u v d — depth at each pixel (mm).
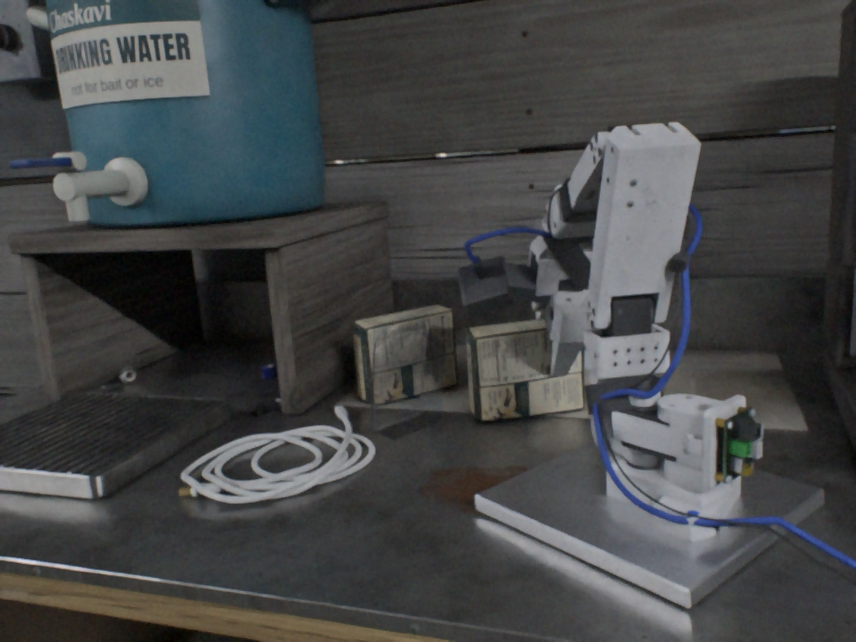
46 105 1167
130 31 732
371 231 951
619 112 899
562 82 912
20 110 1185
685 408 484
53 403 809
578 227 588
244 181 785
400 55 969
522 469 614
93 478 606
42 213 1218
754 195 872
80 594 517
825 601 421
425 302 1021
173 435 692
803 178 852
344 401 812
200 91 750
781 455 610
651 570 437
